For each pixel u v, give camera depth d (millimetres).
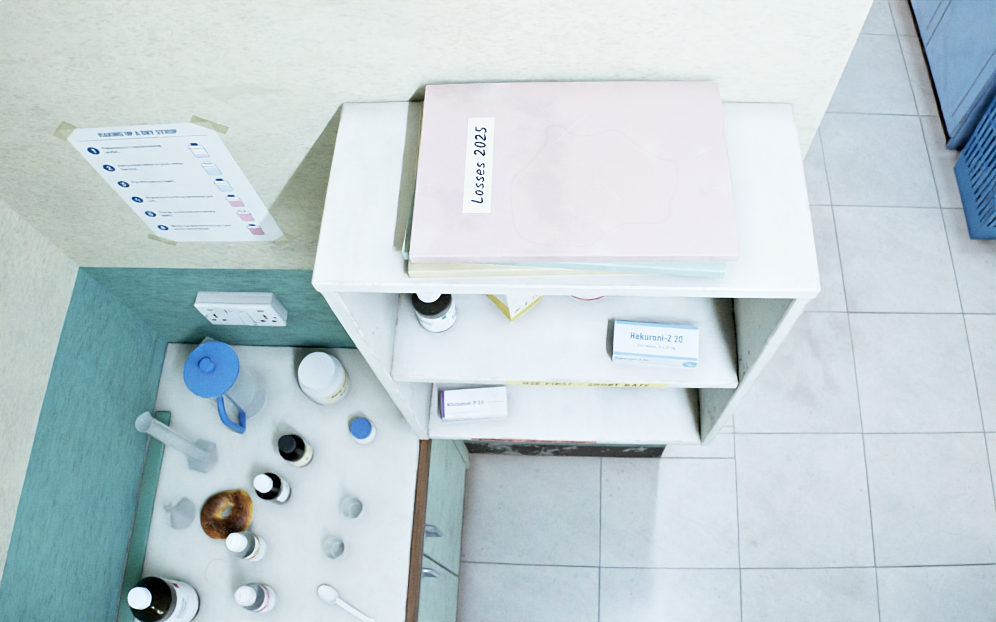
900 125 2774
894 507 2209
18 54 794
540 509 2294
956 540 2150
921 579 2114
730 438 2341
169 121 905
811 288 726
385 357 1010
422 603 1595
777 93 809
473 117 785
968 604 2071
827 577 2143
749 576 2165
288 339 1561
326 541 1419
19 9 731
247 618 1366
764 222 759
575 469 2337
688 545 2217
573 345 1039
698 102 774
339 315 847
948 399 2332
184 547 1428
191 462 1499
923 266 2530
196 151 959
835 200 2659
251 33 764
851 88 2858
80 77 830
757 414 2365
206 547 1426
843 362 2412
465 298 1079
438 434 1318
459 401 1313
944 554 2137
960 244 2553
